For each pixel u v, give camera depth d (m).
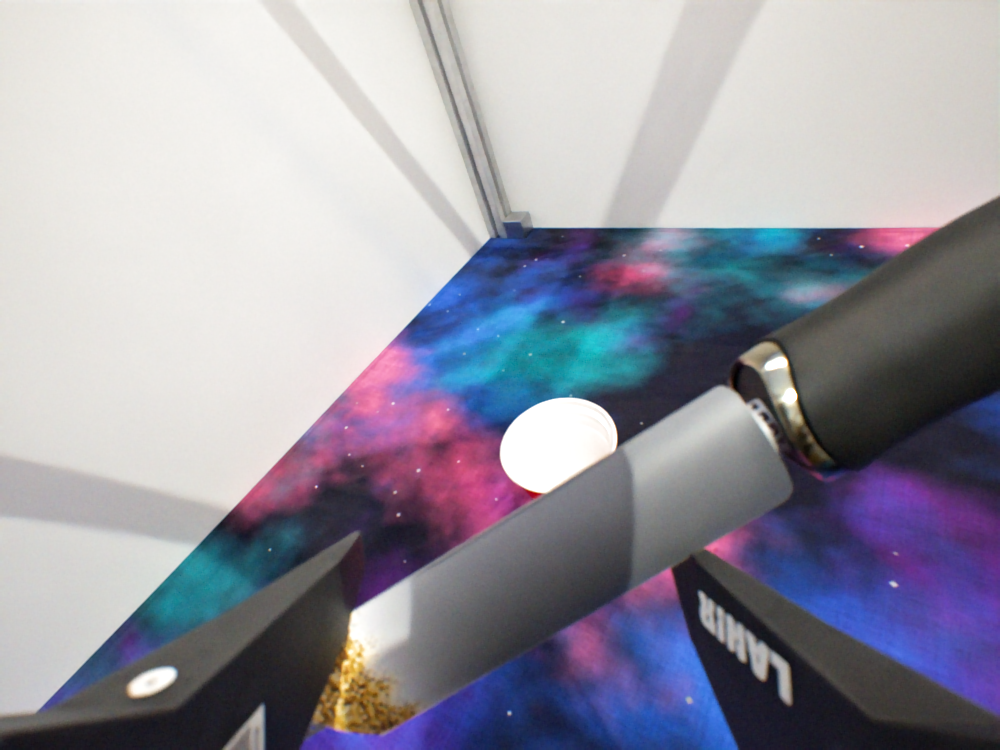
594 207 0.857
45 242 0.452
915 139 0.581
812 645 0.076
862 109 0.586
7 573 0.468
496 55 0.762
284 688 0.087
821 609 0.369
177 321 0.548
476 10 0.732
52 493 0.484
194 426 0.579
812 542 0.404
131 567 0.549
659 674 0.369
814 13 0.551
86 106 0.461
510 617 0.106
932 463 0.422
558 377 0.633
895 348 0.092
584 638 0.401
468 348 0.734
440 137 0.827
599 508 0.103
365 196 0.724
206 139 0.544
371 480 0.598
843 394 0.092
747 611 0.086
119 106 0.480
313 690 0.096
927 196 0.611
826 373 0.093
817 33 0.561
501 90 0.797
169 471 0.565
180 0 0.507
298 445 0.687
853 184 0.640
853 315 0.096
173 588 0.567
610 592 0.107
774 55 0.593
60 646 0.510
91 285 0.483
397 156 0.760
